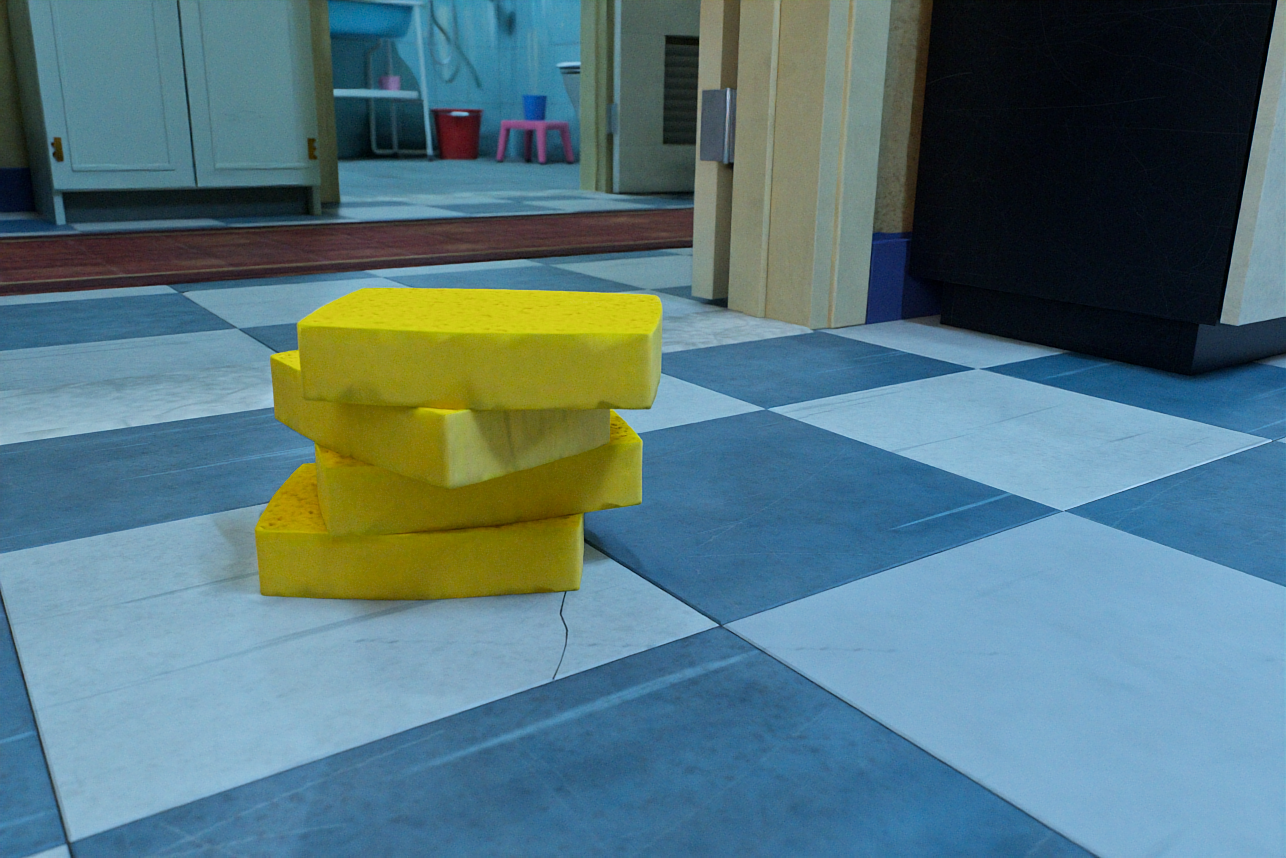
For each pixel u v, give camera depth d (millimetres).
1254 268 1011
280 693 466
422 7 5718
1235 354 1138
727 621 542
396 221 2425
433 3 5748
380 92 5223
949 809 396
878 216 1314
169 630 520
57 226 2236
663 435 854
